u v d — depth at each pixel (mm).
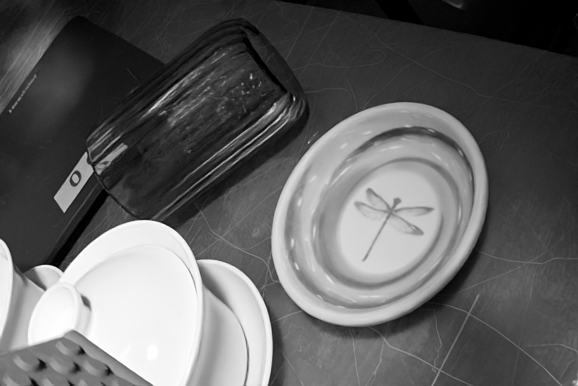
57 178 427
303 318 277
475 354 224
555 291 216
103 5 563
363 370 248
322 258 272
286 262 268
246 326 272
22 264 406
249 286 267
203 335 223
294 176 285
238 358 252
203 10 448
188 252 235
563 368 202
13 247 423
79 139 432
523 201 239
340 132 282
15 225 436
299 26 372
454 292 240
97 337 225
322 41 353
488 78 275
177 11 470
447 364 229
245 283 270
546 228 229
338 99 325
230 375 245
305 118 333
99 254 276
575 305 210
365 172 281
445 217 247
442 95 286
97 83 455
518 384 209
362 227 269
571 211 226
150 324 223
